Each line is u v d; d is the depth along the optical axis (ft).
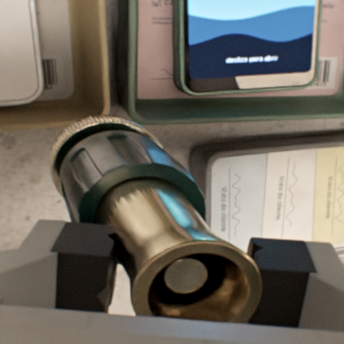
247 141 1.057
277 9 0.969
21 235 0.991
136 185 0.417
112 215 0.397
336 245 1.188
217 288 0.335
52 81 0.918
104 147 0.485
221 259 0.322
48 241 0.357
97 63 0.862
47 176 0.975
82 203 0.429
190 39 0.938
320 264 0.357
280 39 0.987
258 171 1.083
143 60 0.954
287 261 0.358
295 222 1.141
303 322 0.353
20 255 0.335
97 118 0.599
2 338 0.213
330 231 1.173
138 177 0.434
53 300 0.353
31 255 0.337
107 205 0.415
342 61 1.071
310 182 1.125
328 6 1.031
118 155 0.451
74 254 0.346
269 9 0.965
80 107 0.922
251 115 0.956
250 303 0.317
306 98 1.068
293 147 0.993
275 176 1.096
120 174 0.430
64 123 0.858
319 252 0.373
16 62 0.865
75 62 0.919
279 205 1.118
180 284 0.332
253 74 0.991
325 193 1.142
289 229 1.141
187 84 0.960
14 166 0.953
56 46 0.905
